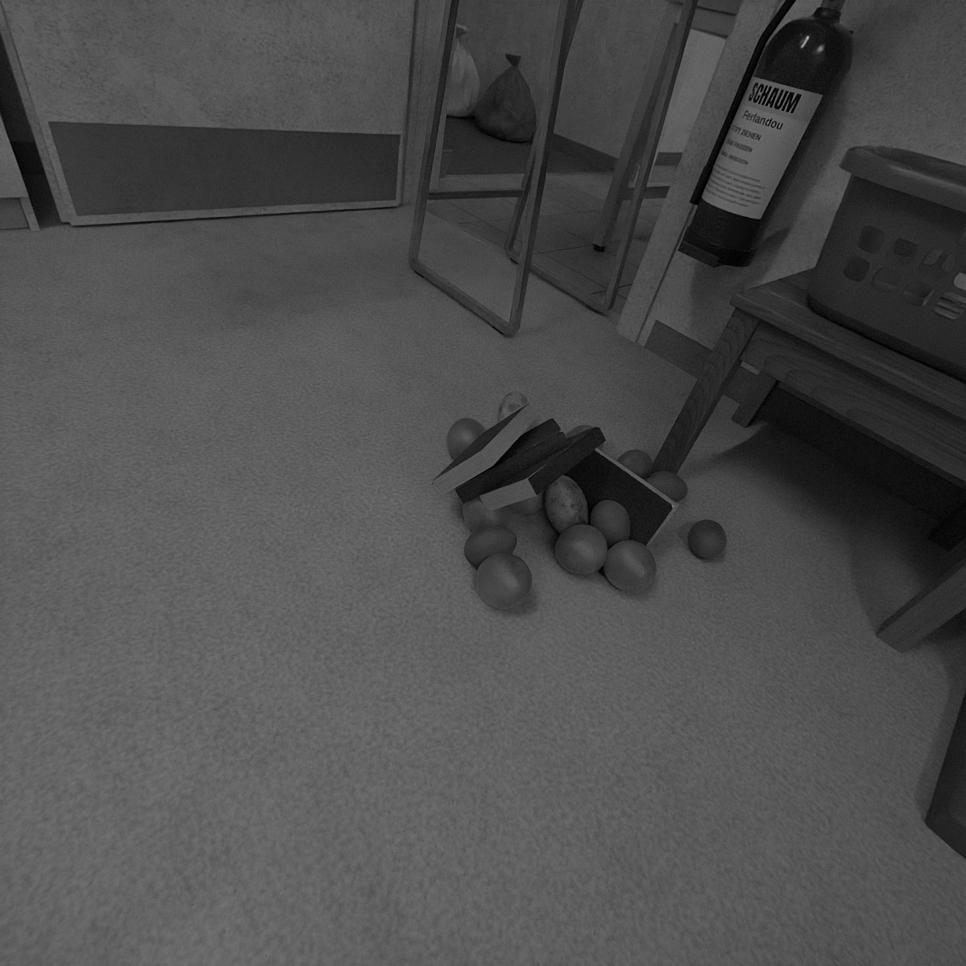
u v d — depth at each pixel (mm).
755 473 1100
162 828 490
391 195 1861
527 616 735
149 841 481
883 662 796
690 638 761
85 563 669
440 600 728
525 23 3183
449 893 495
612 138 3056
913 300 911
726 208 1028
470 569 776
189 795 512
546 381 1213
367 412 1003
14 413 832
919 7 868
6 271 1125
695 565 870
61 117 1191
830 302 760
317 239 1566
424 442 970
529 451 760
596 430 788
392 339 1220
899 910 556
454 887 499
